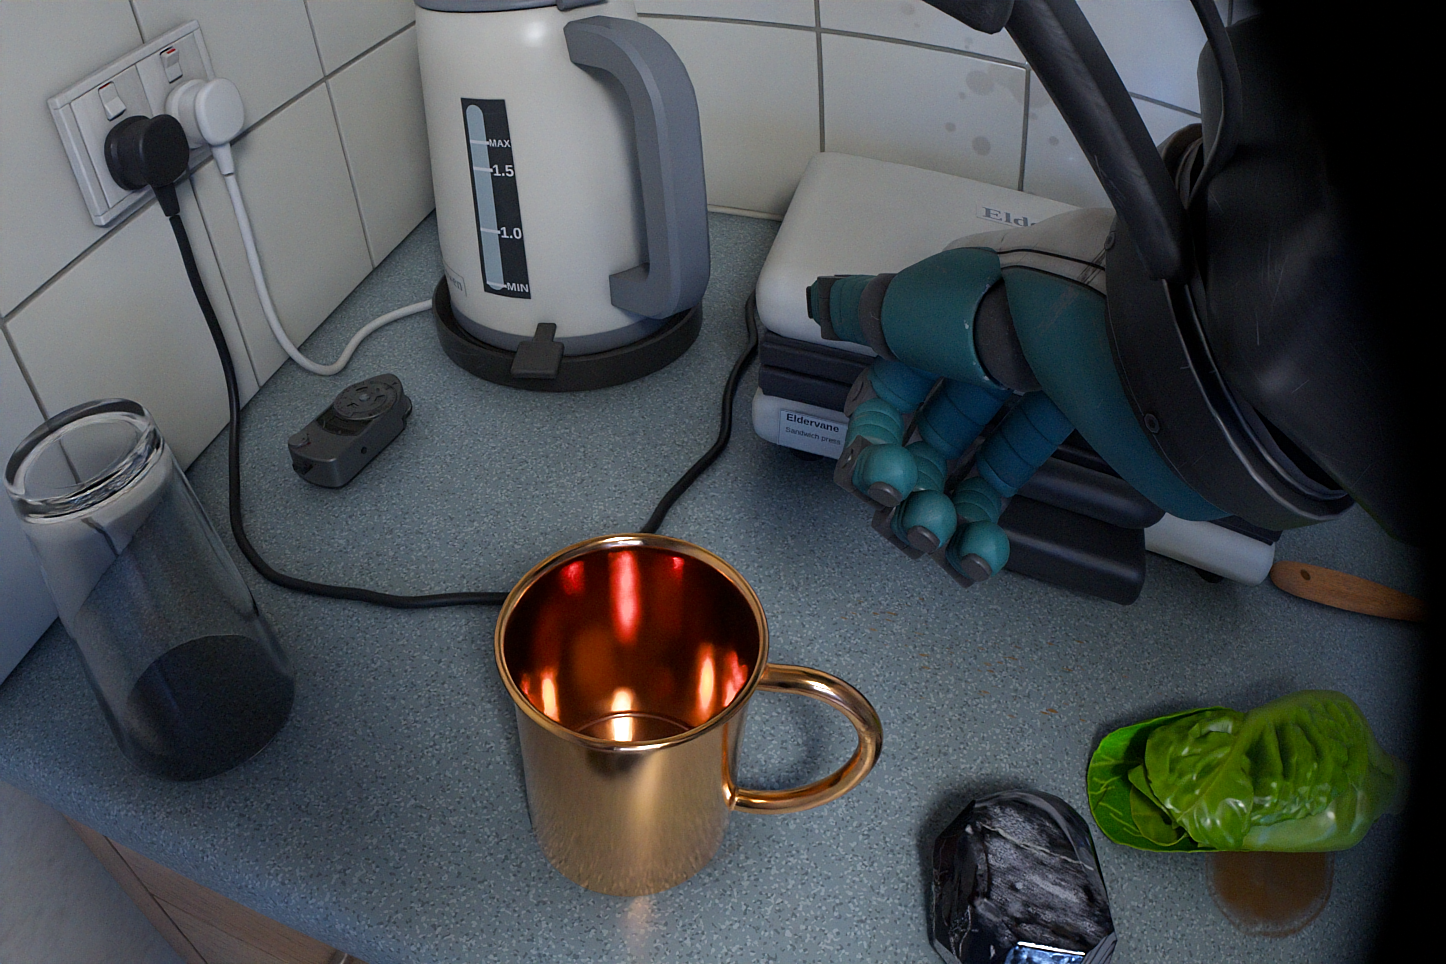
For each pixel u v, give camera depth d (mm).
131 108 455
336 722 432
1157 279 95
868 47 507
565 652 358
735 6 541
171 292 531
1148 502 286
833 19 508
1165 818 281
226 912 521
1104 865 285
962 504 220
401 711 428
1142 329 102
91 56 433
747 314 559
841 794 300
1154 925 260
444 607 463
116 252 488
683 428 509
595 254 499
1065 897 253
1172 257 89
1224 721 263
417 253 709
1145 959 254
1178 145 94
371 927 364
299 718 439
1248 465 91
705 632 334
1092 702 331
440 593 470
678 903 336
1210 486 101
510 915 351
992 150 503
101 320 493
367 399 545
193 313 551
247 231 531
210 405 585
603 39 394
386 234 701
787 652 397
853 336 217
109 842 550
